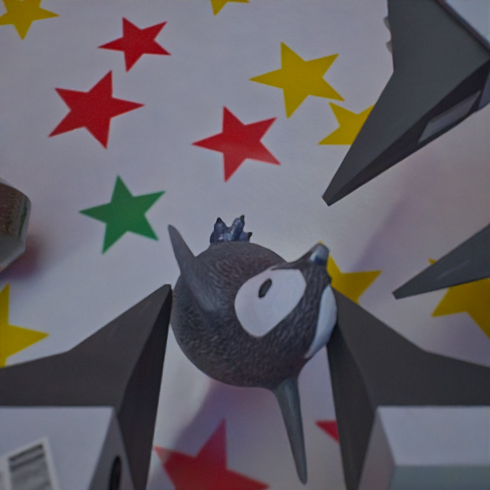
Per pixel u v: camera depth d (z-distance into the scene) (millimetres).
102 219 247
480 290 229
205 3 315
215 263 132
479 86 132
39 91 284
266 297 106
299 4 314
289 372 120
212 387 211
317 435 202
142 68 291
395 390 86
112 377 89
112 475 78
